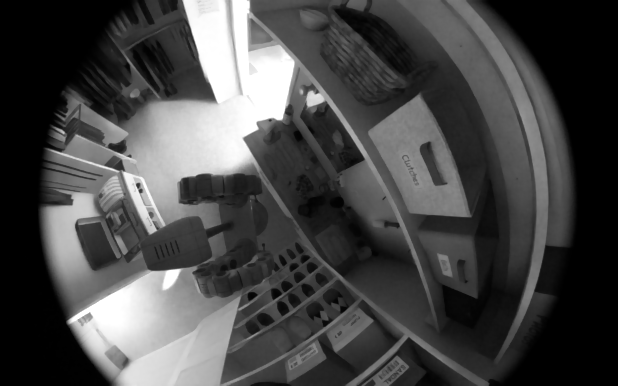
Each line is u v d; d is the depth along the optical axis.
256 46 1.888
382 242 1.146
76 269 0.395
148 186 1.523
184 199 0.491
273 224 2.002
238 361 0.610
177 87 1.647
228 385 0.377
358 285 1.075
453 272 0.294
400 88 0.283
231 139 1.896
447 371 0.184
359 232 1.269
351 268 1.276
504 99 0.157
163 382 0.608
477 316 0.300
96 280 0.556
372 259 1.260
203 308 1.635
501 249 0.322
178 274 1.582
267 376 0.435
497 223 0.291
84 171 0.587
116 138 1.248
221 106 1.863
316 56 0.313
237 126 1.925
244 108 1.960
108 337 0.885
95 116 0.732
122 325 1.097
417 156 0.253
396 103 0.380
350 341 0.428
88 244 0.605
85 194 0.727
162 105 1.580
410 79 0.225
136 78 1.123
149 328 1.292
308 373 0.377
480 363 0.188
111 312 1.056
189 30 0.758
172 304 1.497
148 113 1.506
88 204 0.747
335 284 0.826
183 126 1.696
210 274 0.526
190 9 0.493
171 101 1.626
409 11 0.190
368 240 1.352
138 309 1.284
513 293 0.267
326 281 1.025
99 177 0.825
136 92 1.282
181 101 1.677
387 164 0.334
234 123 1.914
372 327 0.457
